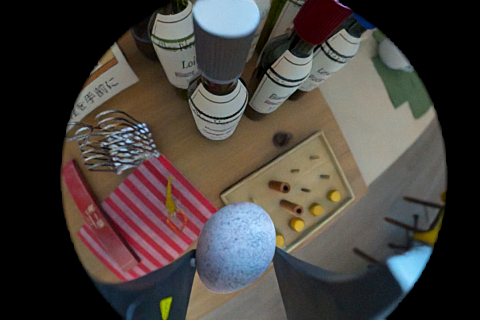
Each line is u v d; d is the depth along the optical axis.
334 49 0.183
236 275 0.104
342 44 0.175
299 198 0.340
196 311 0.303
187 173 0.293
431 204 1.238
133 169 0.271
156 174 0.279
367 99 0.406
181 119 0.287
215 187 0.305
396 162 1.467
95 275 0.255
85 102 0.213
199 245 0.116
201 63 0.097
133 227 0.272
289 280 0.099
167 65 0.182
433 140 1.647
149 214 0.278
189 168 0.294
